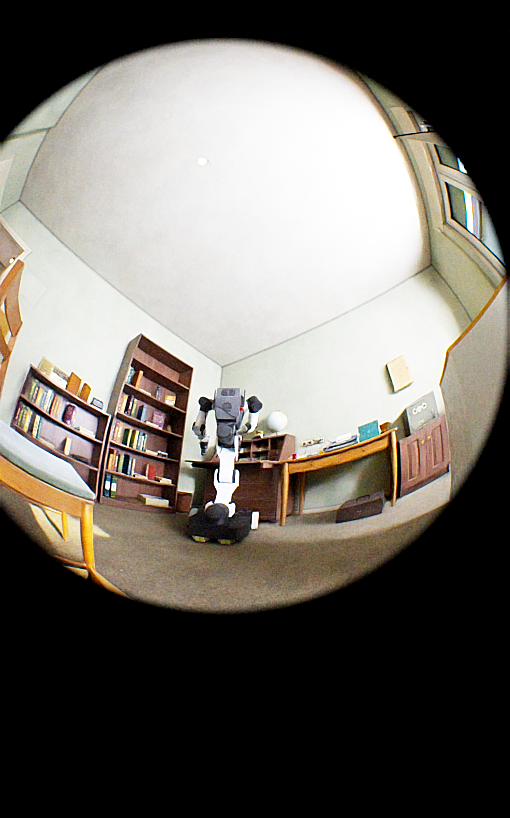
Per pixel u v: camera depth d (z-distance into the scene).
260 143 1.163
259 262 2.133
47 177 1.085
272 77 0.484
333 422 1.848
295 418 2.218
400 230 1.450
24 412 0.810
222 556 0.458
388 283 2.049
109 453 1.342
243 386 3.102
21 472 0.123
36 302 1.437
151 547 0.440
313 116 0.799
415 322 1.607
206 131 1.091
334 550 0.295
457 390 0.231
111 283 2.427
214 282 2.372
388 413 1.407
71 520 0.344
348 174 1.204
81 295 2.008
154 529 0.747
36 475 0.154
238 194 1.590
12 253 1.795
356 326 2.305
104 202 1.583
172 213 1.755
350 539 0.342
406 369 1.430
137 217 1.768
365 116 0.541
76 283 1.984
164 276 2.338
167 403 2.288
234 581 0.198
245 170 1.397
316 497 1.349
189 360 3.129
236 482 1.294
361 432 1.381
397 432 1.192
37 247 1.515
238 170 1.402
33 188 1.105
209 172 1.430
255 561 0.381
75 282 1.974
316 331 2.754
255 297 2.495
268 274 2.236
